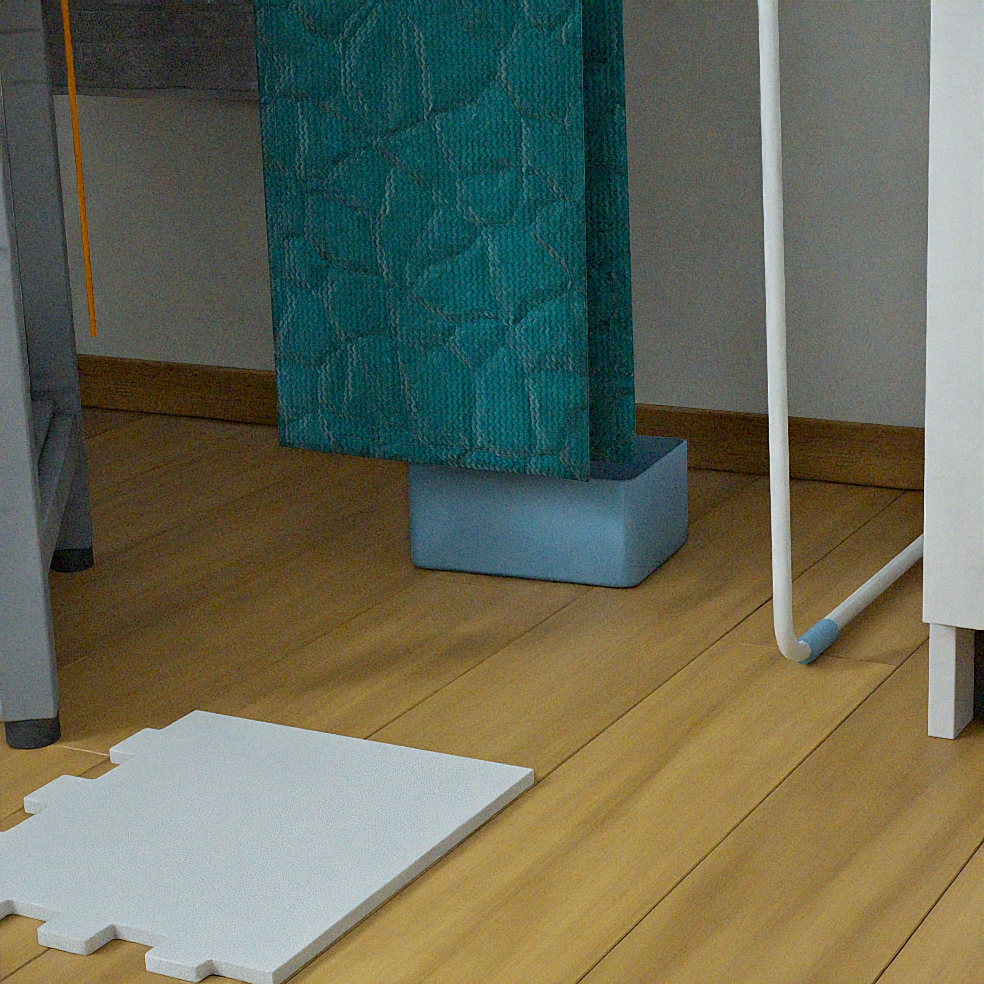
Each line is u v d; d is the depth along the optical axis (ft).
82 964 4.008
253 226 7.605
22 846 4.421
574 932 4.055
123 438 7.659
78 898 4.189
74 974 3.973
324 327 5.847
